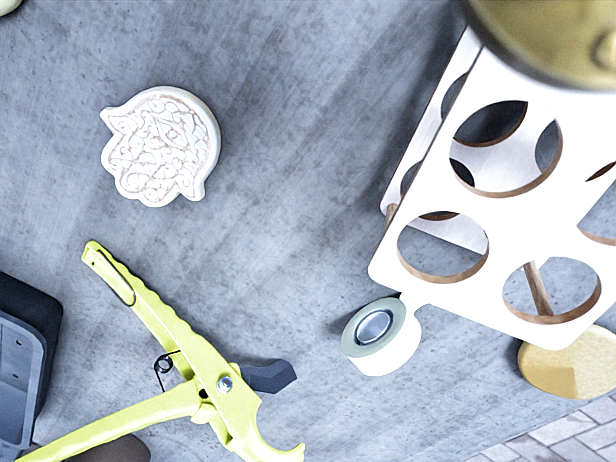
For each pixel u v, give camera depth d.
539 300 0.219
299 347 0.370
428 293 0.202
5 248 0.379
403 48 0.226
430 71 0.229
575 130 0.150
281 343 0.372
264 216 0.303
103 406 0.494
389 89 0.239
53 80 0.279
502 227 0.176
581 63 0.051
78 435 0.256
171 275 0.354
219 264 0.337
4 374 0.497
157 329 0.347
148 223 0.329
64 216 0.343
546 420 0.356
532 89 0.146
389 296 0.319
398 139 0.253
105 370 0.452
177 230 0.327
